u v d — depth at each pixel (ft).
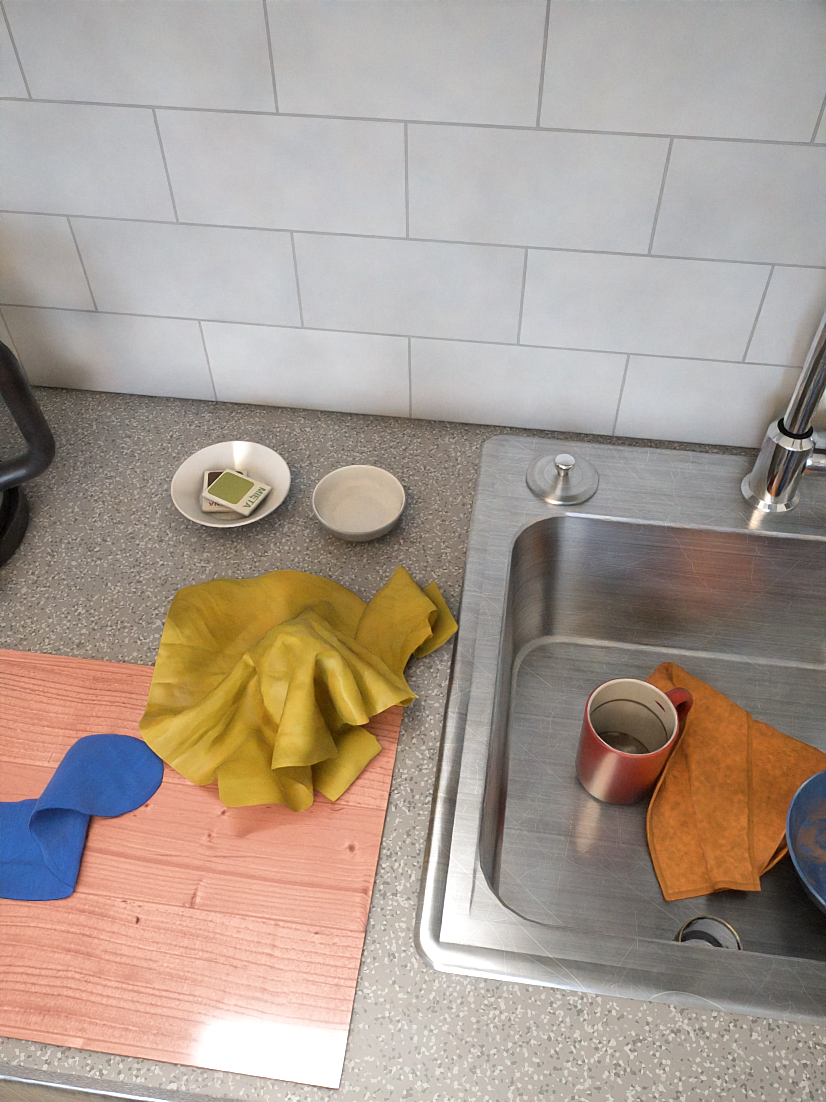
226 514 2.855
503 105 2.339
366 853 2.192
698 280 2.625
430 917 2.094
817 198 2.405
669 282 2.642
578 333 2.811
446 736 2.382
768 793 2.864
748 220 2.475
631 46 2.197
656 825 2.796
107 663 2.534
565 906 2.677
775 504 2.844
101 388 3.247
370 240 2.673
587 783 2.860
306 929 2.083
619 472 2.978
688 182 2.421
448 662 2.539
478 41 2.235
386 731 2.395
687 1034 1.950
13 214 2.772
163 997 1.995
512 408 3.062
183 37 2.323
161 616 2.646
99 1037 1.947
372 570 2.744
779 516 2.852
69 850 2.160
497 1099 1.878
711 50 2.180
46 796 2.205
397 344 2.933
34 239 2.827
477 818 2.247
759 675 3.161
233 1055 1.923
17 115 2.537
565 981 2.007
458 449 3.063
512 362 2.924
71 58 2.401
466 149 2.436
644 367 2.870
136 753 2.353
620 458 3.018
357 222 2.636
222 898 2.128
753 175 2.384
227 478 2.902
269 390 3.148
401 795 2.295
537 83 2.289
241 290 2.862
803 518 2.846
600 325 2.779
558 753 2.984
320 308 2.872
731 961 2.034
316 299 2.849
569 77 2.268
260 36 2.296
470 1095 1.883
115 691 2.478
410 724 2.419
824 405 2.883
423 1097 1.882
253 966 2.034
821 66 2.173
